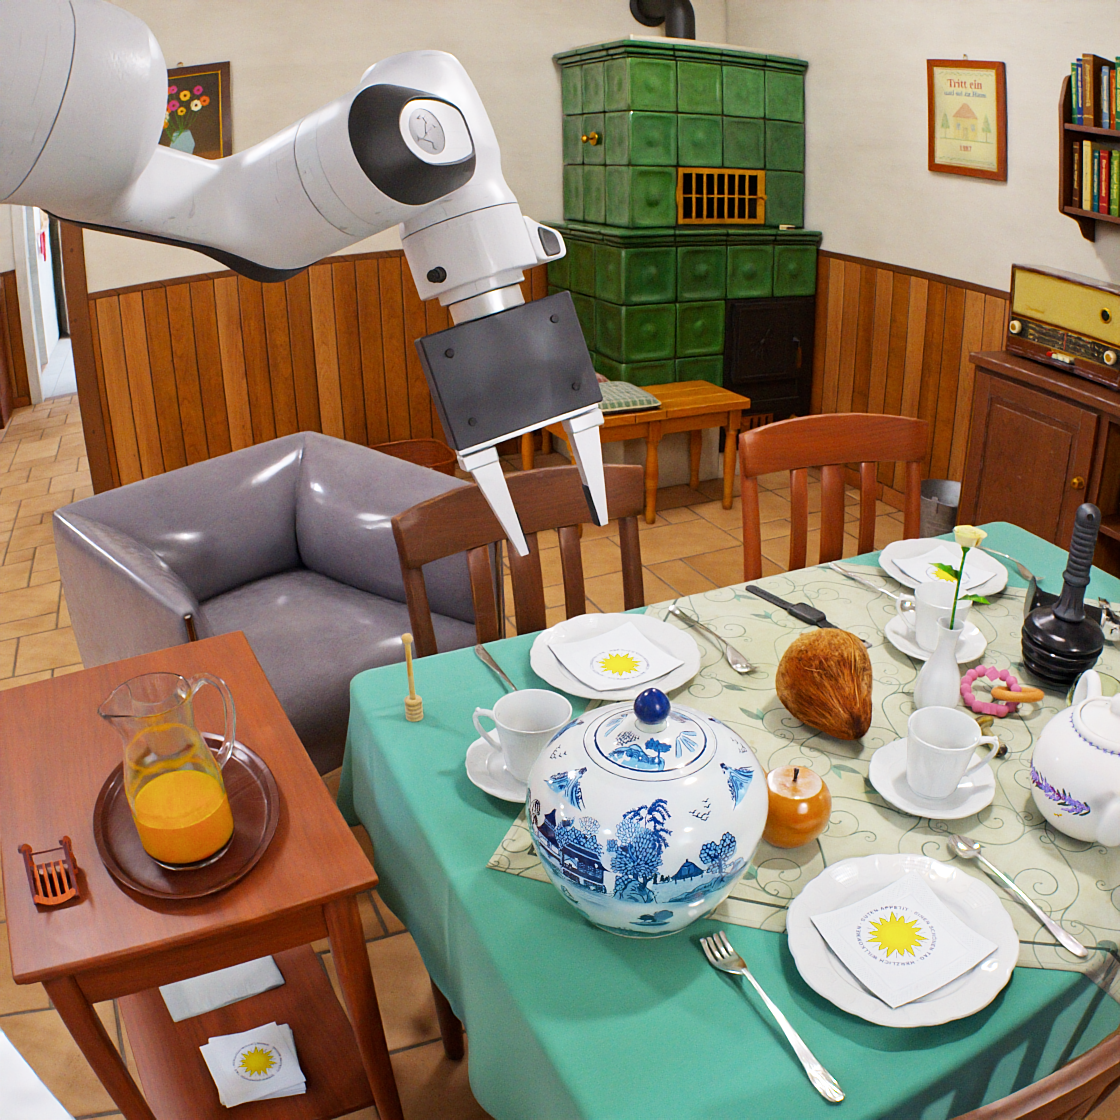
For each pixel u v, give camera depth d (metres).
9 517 3.822
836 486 1.674
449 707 1.104
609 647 1.205
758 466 1.593
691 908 0.714
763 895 0.808
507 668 1.182
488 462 0.677
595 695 1.083
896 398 3.548
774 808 0.835
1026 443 2.521
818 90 3.480
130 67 0.346
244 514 2.013
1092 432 2.275
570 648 1.201
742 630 1.256
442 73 0.585
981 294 3.003
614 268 3.513
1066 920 0.731
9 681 2.550
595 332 3.755
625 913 0.713
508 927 0.785
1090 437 2.285
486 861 0.863
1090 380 2.404
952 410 3.278
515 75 3.635
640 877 0.685
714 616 1.294
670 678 1.124
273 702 1.200
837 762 0.984
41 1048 1.373
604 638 1.225
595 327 3.739
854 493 3.845
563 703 0.968
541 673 1.128
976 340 3.082
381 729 1.063
